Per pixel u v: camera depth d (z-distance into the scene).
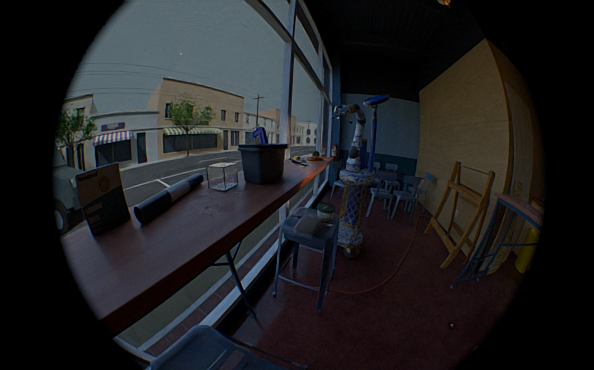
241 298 0.744
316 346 0.479
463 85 0.903
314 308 0.816
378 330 0.518
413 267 1.063
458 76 0.939
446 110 1.617
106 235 0.076
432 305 0.518
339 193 3.198
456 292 0.472
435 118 2.098
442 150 1.938
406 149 3.267
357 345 0.439
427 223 1.874
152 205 0.195
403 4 0.699
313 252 1.514
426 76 2.056
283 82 1.107
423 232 1.650
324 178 4.016
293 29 0.933
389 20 1.314
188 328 0.349
